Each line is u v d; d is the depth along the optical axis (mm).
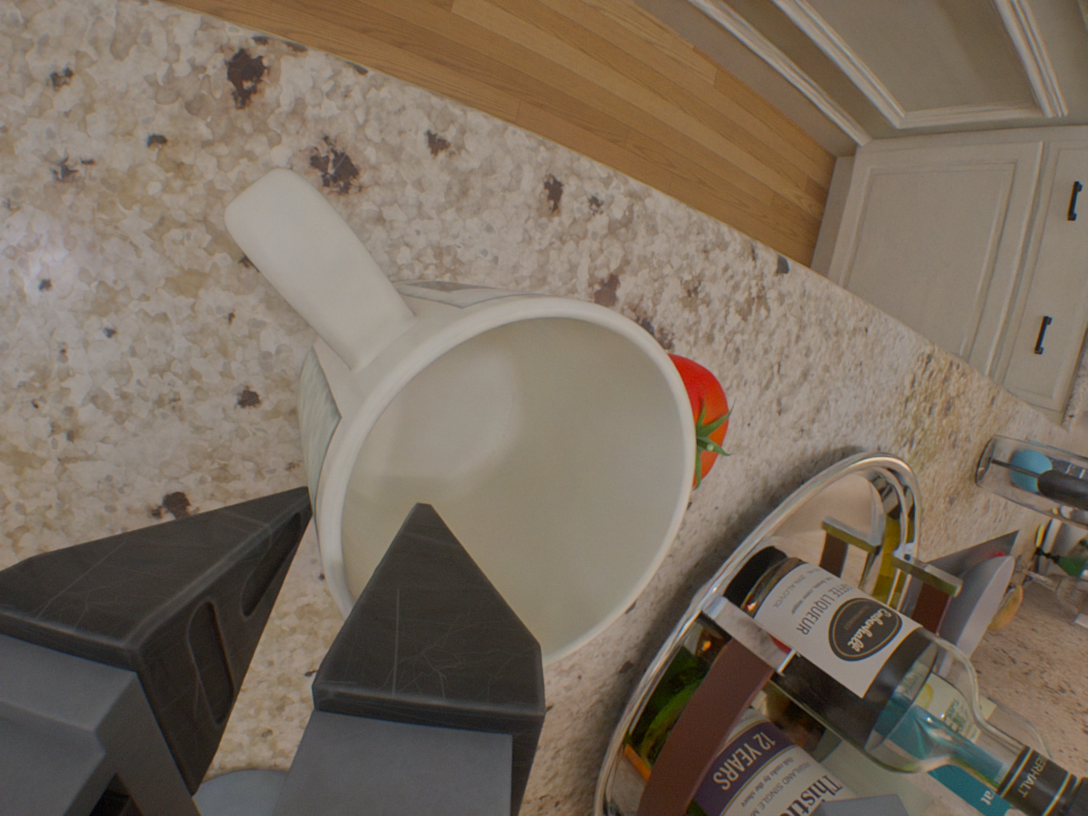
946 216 1223
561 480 152
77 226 110
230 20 747
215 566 67
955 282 1200
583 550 132
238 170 126
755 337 249
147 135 113
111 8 99
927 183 1268
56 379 117
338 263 75
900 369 345
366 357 85
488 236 167
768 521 259
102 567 59
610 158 1192
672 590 275
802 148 1516
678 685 304
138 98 109
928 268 1265
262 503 93
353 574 94
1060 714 625
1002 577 662
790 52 1141
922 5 816
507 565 139
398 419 162
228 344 138
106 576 57
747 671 225
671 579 271
